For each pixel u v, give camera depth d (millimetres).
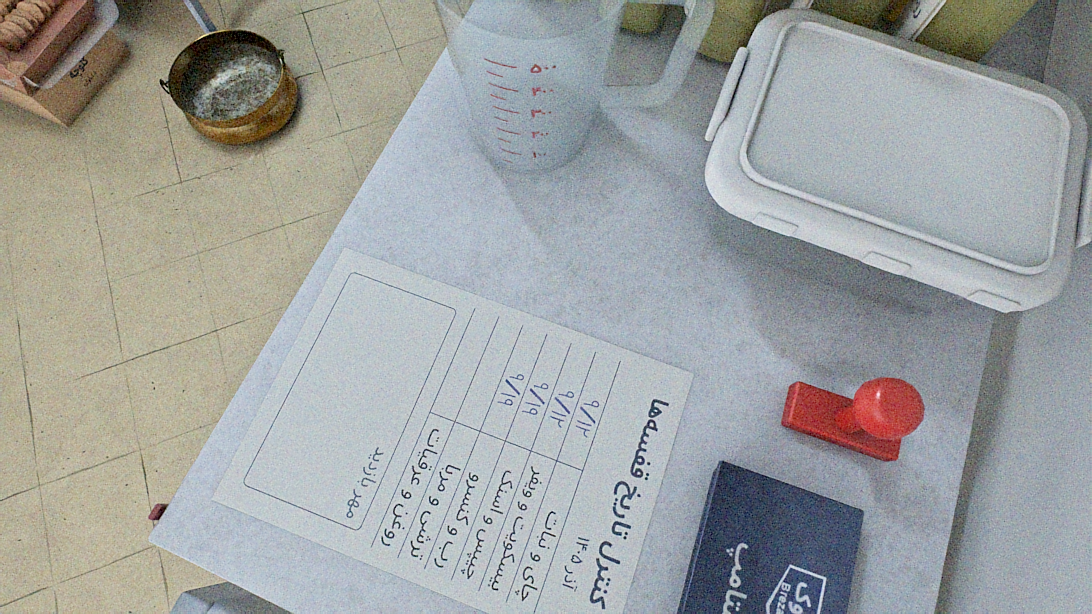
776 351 335
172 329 1779
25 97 1861
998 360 362
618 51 397
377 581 293
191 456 1667
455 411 320
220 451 311
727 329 338
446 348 330
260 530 299
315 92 2051
